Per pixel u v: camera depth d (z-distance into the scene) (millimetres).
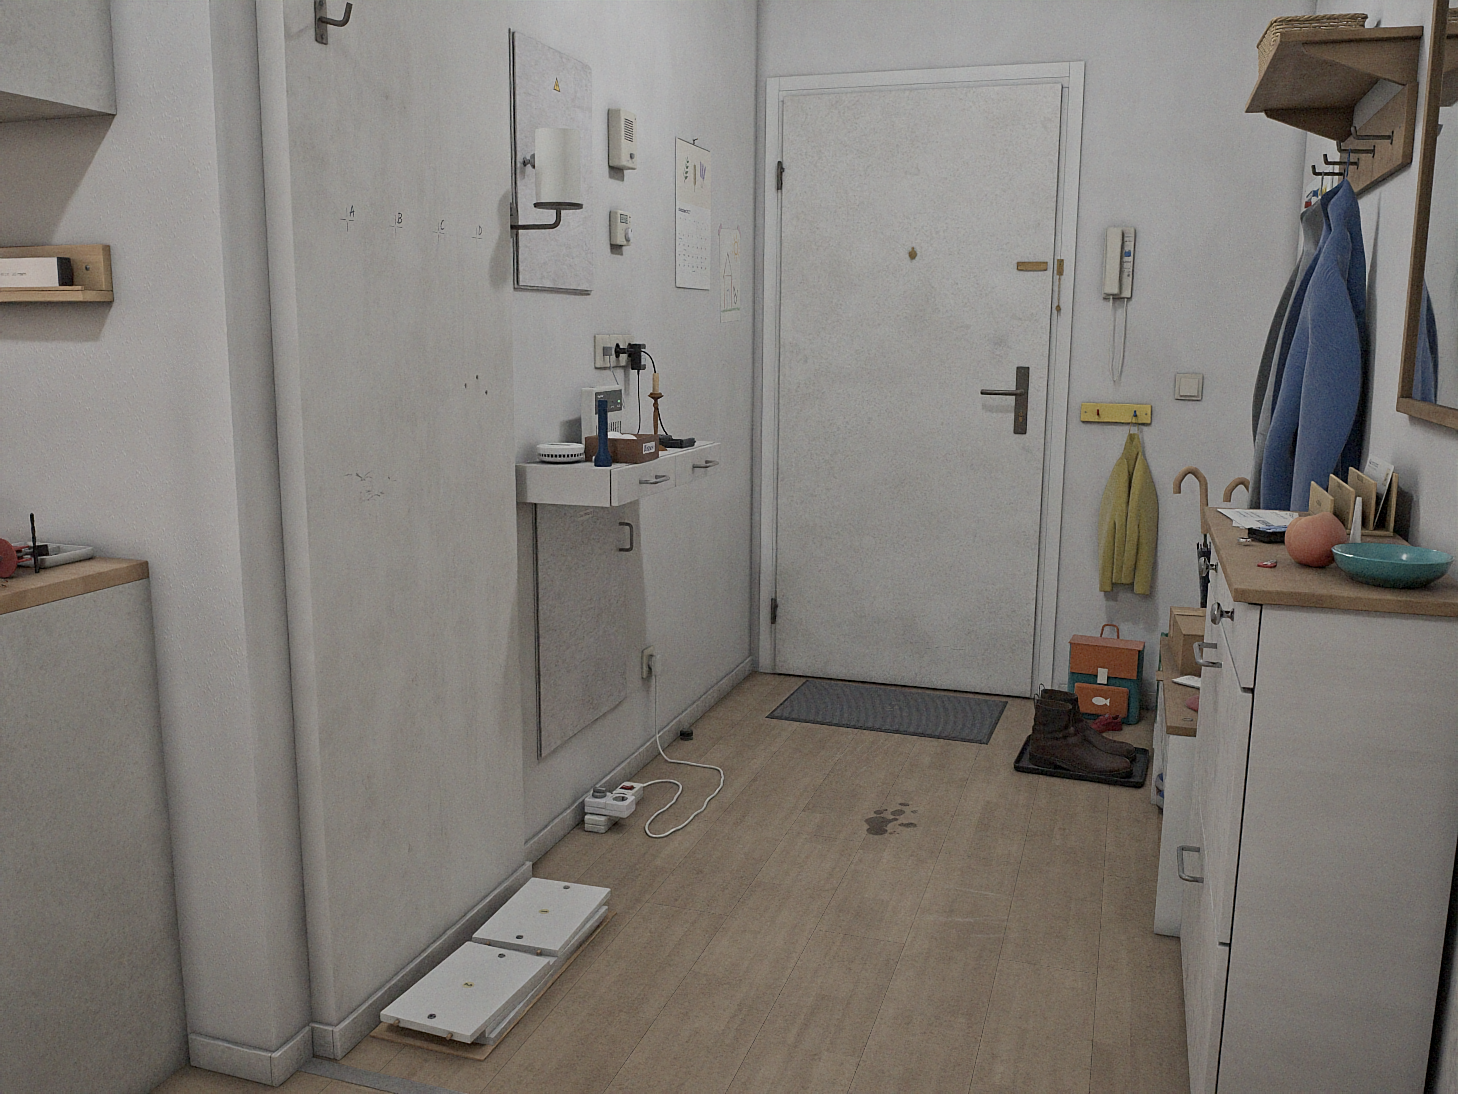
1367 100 2671
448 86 2252
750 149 4150
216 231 1789
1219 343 3854
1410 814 1587
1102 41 3815
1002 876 2835
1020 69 3894
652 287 3393
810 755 3636
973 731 3848
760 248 4265
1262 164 3731
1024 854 2956
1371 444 2408
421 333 2221
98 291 1839
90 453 1932
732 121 3952
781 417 4313
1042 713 3514
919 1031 2202
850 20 4043
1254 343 3822
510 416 2561
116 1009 1919
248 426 1871
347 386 2021
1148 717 4016
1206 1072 1730
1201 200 3802
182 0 1744
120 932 1918
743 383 4239
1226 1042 1712
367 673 2127
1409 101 2172
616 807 3056
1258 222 3762
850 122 4071
